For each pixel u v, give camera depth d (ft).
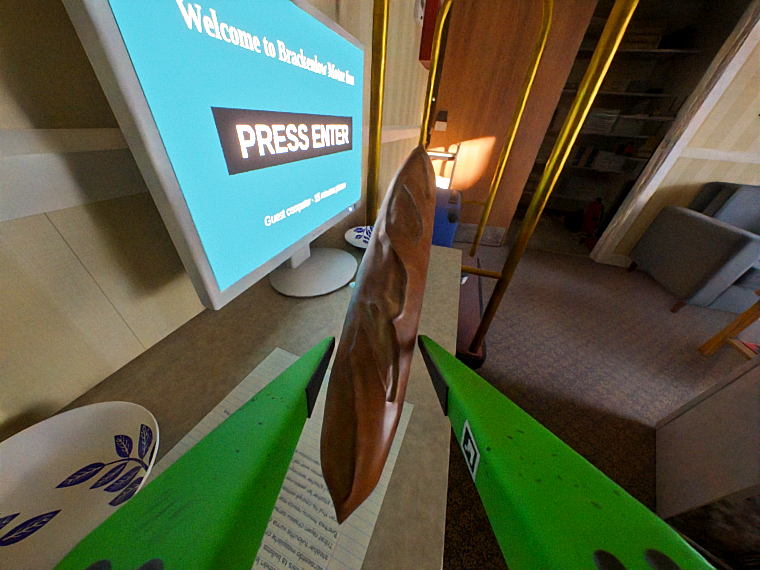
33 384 0.806
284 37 0.971
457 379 0.340
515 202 7.513
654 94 8.129
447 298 1.596
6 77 0.637
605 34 1.562
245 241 1.016
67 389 0.890
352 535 0.665
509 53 5.724
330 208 1.673
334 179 1.634
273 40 0.925
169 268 1.135
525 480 0.185
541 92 6.017
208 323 1.275
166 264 1.118
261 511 0.198
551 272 7.203
